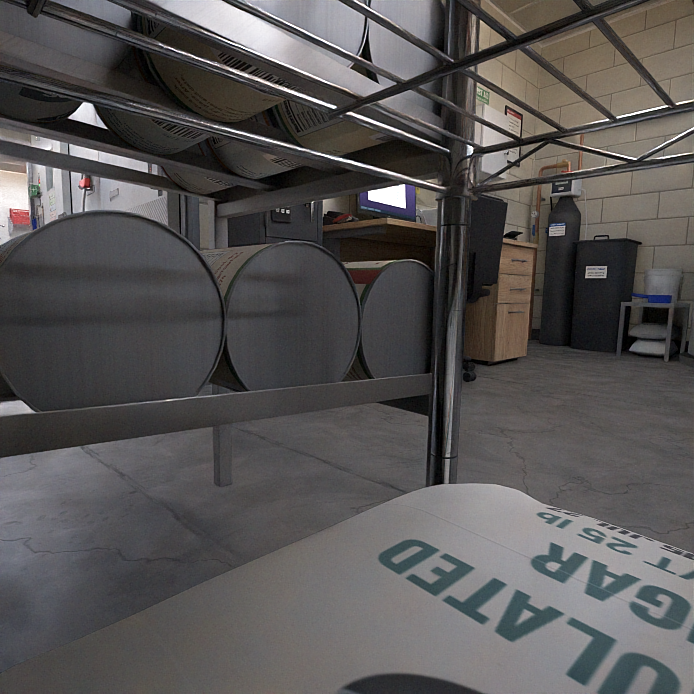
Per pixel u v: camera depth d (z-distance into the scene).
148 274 0.334
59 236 0.294
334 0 0.419
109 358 0.322
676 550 0.222
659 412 1.744
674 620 0.165
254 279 0.395
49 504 0.926
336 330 0.466
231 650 0.148
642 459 1.246
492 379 2.329
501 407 1.775
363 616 0.165
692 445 1.368
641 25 3.473
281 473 1.108
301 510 0.927
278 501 0.963
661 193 3.471
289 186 0.793
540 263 4.190
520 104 0.272
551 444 1.356
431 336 0.576
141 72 0.494
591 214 3.842
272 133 0.590
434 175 0.563
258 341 0.405
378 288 0.501
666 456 1.272
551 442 1.374
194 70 0.441
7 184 9.029
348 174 0.659
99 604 0.641
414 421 1.565
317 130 0.565
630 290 3.496
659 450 1.320
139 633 0.159
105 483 1.030
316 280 0.441
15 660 0.540
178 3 0.319
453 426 0.402
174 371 0.356
